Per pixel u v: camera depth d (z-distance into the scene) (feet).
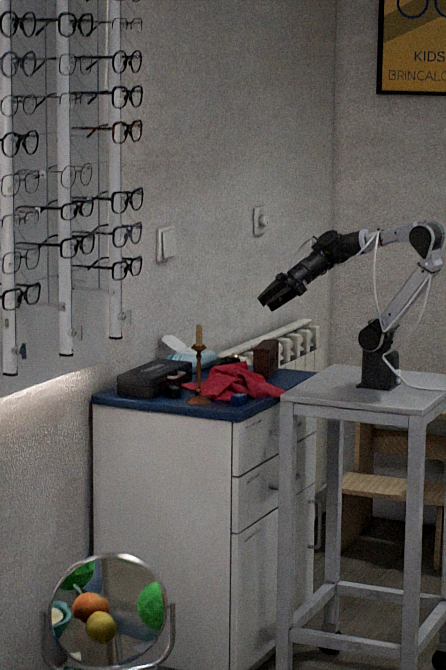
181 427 12.198
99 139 11.771
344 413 11.860
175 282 13.809
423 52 16.346
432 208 16.637
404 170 16.702
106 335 12.753
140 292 13.225
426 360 16.960
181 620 12.503
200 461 12.175
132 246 13.020
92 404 12.646
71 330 10.699
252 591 12.519
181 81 13.558
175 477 12.300
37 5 10.820
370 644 12.113
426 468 17.176
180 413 12.151
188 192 13.880
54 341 11.443
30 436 11.819
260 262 15.480
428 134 16.517
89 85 11.563
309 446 13.377
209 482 12.172
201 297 14.322
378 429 16.981
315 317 16.979
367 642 12.144
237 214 14.876
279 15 15.348
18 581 11.853
